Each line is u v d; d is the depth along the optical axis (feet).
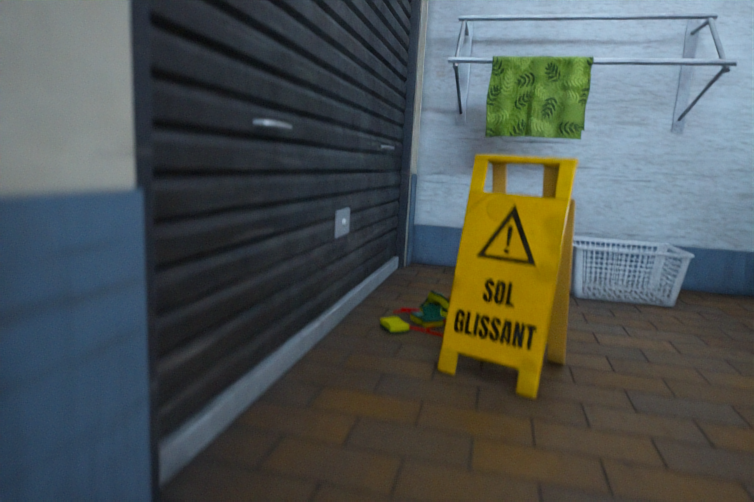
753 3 7.661
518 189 8.889
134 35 2.154
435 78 8.919
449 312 4.547
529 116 7.106
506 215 4.365
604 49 8.228
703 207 8.257
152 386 2.494
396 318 5.725
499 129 7.184
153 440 2.542
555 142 8.625
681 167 8.239
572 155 8.595
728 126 7.993
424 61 8.916
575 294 7.537
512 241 4.313
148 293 2.399
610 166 8.484
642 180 8.404
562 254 4.478
